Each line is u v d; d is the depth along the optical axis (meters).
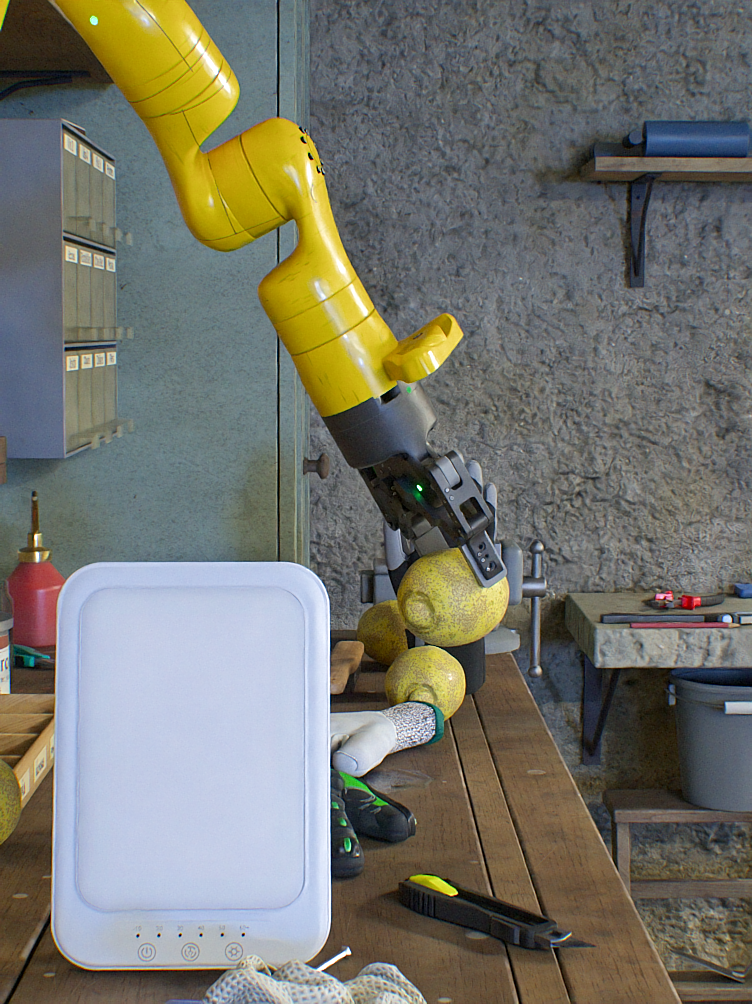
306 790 1.091
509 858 1.319
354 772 1.522
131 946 1.073
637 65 3.166
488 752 1.650
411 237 3.190
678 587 3.243
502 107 3.171
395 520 1.446
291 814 1.087
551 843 1.357
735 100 3.176
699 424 3.234
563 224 3.193
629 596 3.189
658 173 3.004
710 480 3.240
